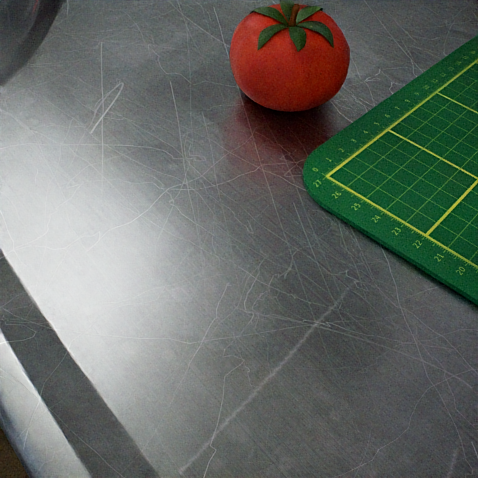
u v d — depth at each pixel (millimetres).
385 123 299
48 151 276
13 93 308
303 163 278
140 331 211
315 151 280
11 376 187
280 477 177
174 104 306
